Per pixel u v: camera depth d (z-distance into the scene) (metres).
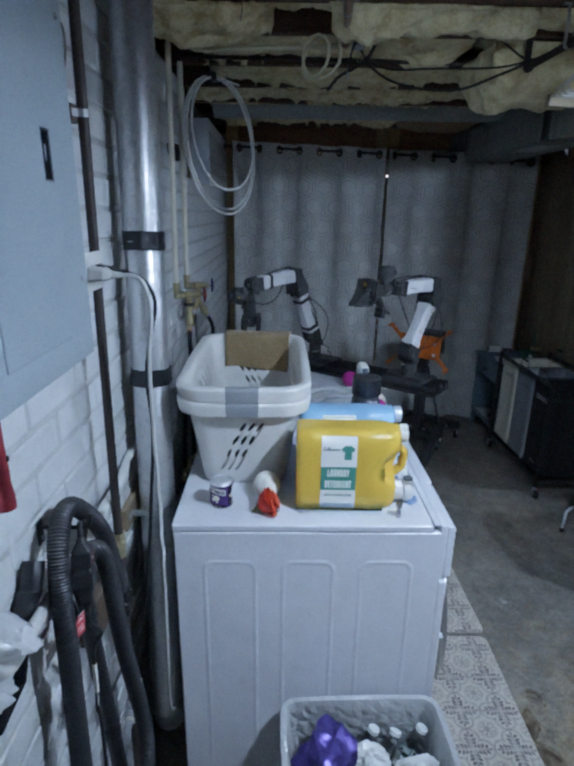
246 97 2.864
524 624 2.362
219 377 1.970
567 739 1.846
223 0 1.550
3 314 0.622
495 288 4.374
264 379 1.997
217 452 1.478
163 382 1.455
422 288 2.255
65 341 0.809
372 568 1.364
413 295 4.344
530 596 2.536
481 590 2.572
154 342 1.419
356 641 1.435
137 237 1.338
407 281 2.165
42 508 1.001
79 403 1.171
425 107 3.027
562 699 1.998
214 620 1.410
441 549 1.349
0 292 0.615
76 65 0.999
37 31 0.702
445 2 1.527
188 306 2.043
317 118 3.182
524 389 3.629
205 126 3.231
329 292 4.382
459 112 3.136
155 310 1.049
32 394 0.702
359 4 1.538
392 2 1.549
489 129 3.368
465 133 3.808
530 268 4.383
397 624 1.421
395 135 4.061
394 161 4.057
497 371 4.004
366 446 1.321
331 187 4.131
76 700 0.966
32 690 0.957
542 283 4.181
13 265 0.644
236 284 4.303
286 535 1.331
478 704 1.960
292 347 1.945
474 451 4.082
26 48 0.673
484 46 2.028
